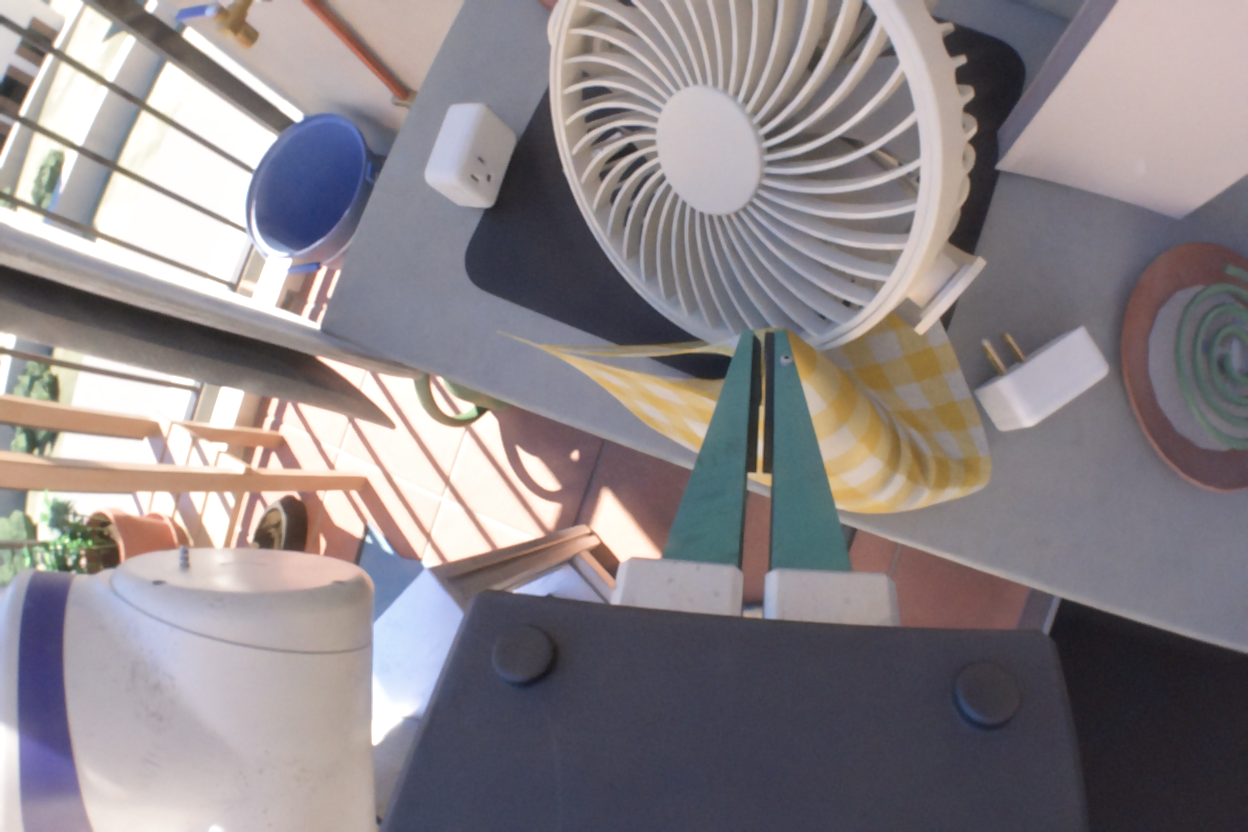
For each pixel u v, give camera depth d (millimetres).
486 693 53
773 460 106
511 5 408
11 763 156
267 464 1125
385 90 841
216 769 225
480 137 349
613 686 52
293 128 939
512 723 50
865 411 192
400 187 403
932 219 141
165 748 211
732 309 221
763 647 54
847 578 76
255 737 240
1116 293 299
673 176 195
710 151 178
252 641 247
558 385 359
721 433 108
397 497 1053
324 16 622
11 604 191
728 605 75
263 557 344
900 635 53
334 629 284
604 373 243
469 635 58
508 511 1006
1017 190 318
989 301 315
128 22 616
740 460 102
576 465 993
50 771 165
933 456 271
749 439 116
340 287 402
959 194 153
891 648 52
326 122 933
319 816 258
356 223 919
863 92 163
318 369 471
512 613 59
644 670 53
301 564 338
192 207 890
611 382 260
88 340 231
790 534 87
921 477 259
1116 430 291
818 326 194
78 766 176
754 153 168
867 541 884
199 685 231
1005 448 303
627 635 56
